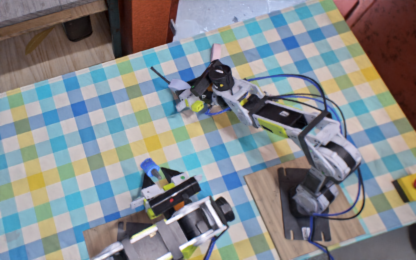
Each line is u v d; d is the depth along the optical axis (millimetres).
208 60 1559
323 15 1623
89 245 1313
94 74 1543
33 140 1454
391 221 1350
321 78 1528
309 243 1311
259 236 1334
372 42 2092
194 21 2455
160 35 1805
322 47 1573
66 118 1481
